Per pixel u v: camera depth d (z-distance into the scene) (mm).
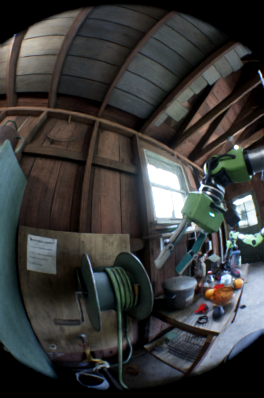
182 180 1442
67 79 620
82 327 328
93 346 251
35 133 745
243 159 122
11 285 234
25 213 548
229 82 571
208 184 202
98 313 177
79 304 251
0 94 357
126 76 683
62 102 911
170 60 437
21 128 677
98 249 596
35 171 664
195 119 1312
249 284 648
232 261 1394
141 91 853
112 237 661
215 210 187
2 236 272
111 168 956
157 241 880
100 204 824
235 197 2136
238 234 645
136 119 1295
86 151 932
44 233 489
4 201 301
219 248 1519
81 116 954
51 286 391
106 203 849
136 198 997
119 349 151
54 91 672
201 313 278
